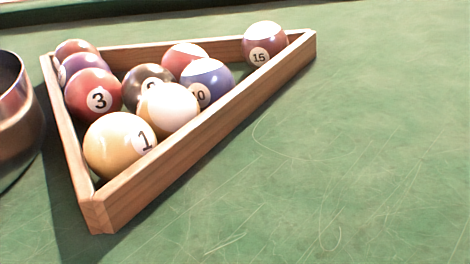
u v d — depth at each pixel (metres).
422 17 0.601
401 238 0.261
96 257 0.276
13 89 0.360
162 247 0.277
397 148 0.341
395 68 0.468
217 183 0.328
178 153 0.332
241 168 0.341
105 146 0.307
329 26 0.613
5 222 0.317
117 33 0.701
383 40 0.543
